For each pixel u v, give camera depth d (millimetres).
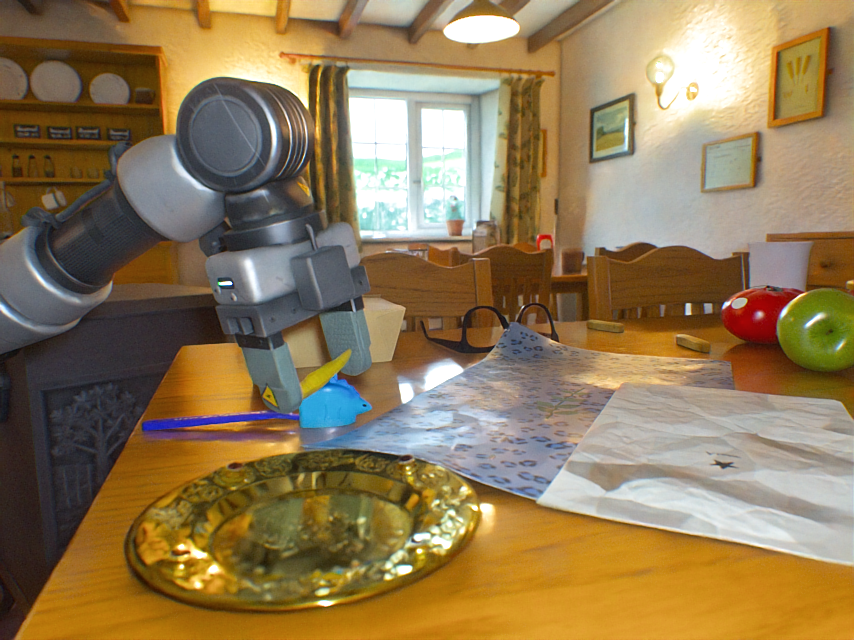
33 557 1132
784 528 275
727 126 2971
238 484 319
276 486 326
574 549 263
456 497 293
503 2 3647
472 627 212
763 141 2773
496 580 241
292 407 409
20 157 3536
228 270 382
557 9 3827
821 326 570
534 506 306
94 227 411
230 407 502
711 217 3101
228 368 660
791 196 2648
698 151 3167
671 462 356
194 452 395
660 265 1130
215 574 231
